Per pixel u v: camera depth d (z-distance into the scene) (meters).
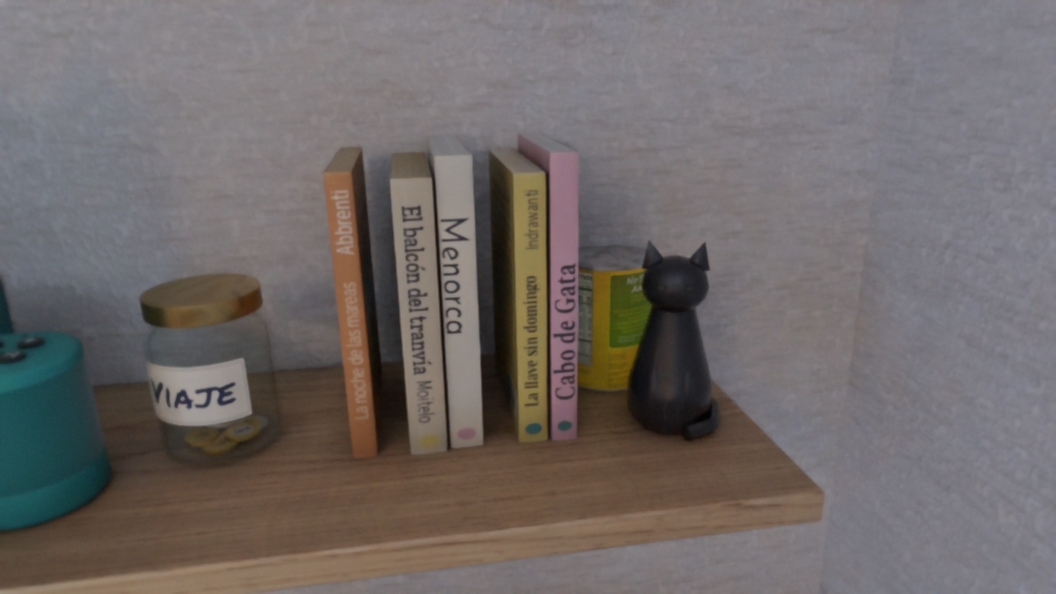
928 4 0.580
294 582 0.390
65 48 0.518
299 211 0.582
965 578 0.584
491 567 0.723
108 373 0.597
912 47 0.602
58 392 0.406
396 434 0.508
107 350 0.591
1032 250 0.500
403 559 0.397
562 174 0.438
